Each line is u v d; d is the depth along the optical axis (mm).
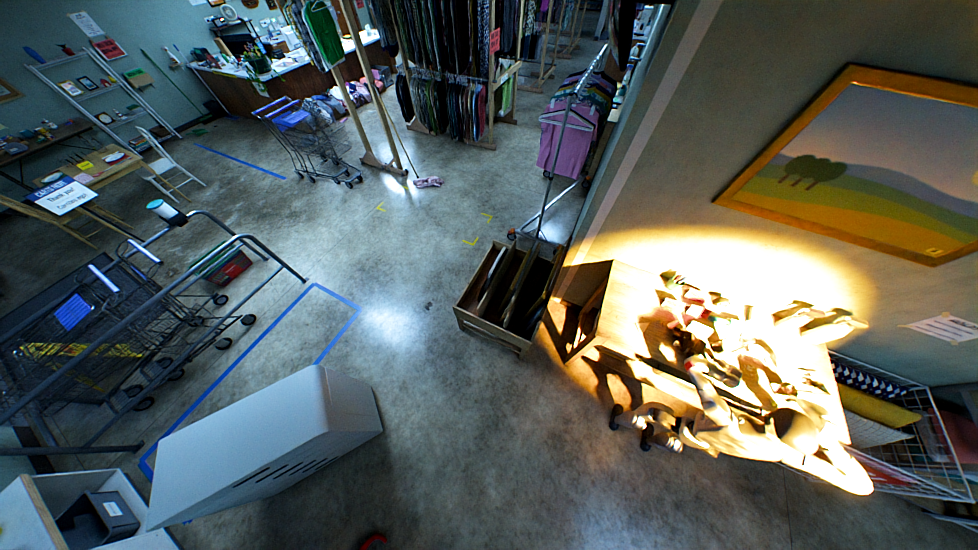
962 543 1446
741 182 1038
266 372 2232
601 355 2030
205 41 4866
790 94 806
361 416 1676
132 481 1793
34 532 1222
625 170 1251
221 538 1618
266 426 1249
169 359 2264
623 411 1965
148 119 4593
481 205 3397
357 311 2549
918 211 842
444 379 2151
